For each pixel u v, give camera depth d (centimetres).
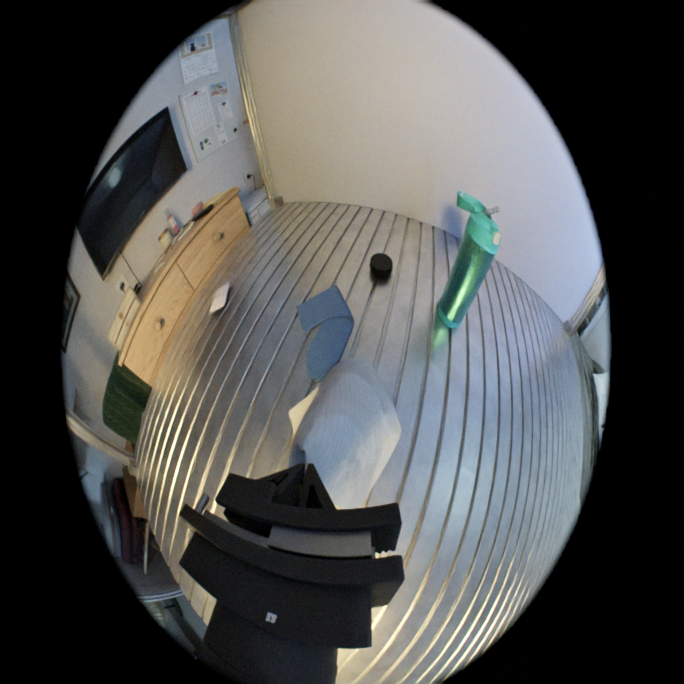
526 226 25.4
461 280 25.5
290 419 29.8
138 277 44.6
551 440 13.8
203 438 28.9
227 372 35.7
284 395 31.9
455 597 9.6
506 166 19.7
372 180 52.7
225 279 53.1
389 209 58.2
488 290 37.5
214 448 28.2
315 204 68.6
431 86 18.2
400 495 22.5
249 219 82.1
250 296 45.9
